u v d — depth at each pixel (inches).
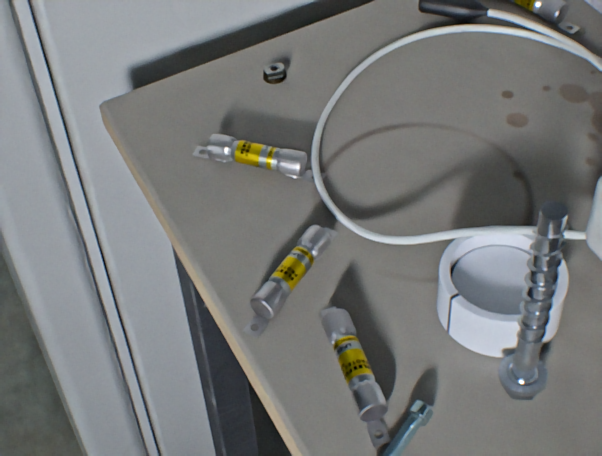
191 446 38.21
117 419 35.07
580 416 16.95
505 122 21.87
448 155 21.36
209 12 25.61
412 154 21.47
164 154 22.17
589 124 21.60
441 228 20.01
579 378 17.44
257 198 21.02
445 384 17.60
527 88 22.54
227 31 26.25
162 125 22.81
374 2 25.19
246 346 18.53
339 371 17.98
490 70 23.07
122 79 25.78
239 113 22.85
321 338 18.49
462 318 17.60
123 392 34.39
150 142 22.47
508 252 18.56
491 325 17.28
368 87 23.05
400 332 18.42
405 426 16.81
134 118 23.06
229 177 21.51
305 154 21.09
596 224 17.96
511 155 21.19
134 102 23.44
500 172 20.89
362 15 24.88
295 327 18.71
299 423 17.34
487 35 23.92
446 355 18.00
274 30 26.91
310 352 18.31
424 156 21.40
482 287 18.10
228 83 23.59
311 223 20.41
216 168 21.72
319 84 23.28
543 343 17.86
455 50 23.65
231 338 19.02
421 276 19.25
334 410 17.45
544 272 14.93
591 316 18.28
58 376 32.67
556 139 21.39
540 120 21.82
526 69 22.98
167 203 21.15
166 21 25.22
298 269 19.03
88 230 29.34
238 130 22.47
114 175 27.76
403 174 21.10
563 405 17.12
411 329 18.45
